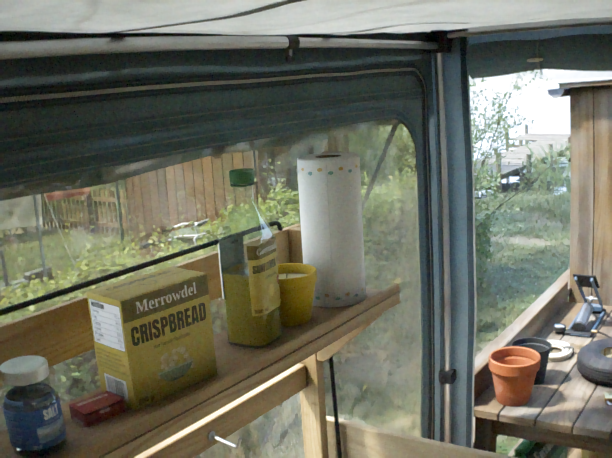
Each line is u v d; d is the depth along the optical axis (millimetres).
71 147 933
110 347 795
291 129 1332
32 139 875
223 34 1119
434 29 1600
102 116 972
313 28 1109
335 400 1286
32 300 822
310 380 1270
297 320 1046
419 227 1798
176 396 825
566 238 10084
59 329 854
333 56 1430
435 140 1835
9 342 793
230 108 1189
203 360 865
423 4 867
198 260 1056
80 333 882
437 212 1873
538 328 2598
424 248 1827
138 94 1022
